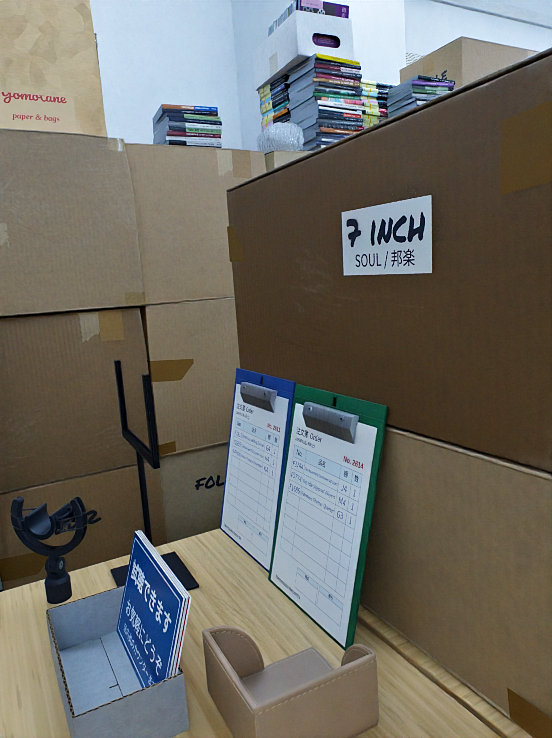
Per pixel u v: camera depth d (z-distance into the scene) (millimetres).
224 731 444
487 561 434
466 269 415
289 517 635
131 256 1164
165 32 2121
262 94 1617
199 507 1347
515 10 2960
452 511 460
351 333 551
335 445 573
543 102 344
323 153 553
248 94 2200
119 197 1141
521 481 396
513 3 2982
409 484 504
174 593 460
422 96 1587
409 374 484
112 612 573
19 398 1100
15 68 1078
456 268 423
